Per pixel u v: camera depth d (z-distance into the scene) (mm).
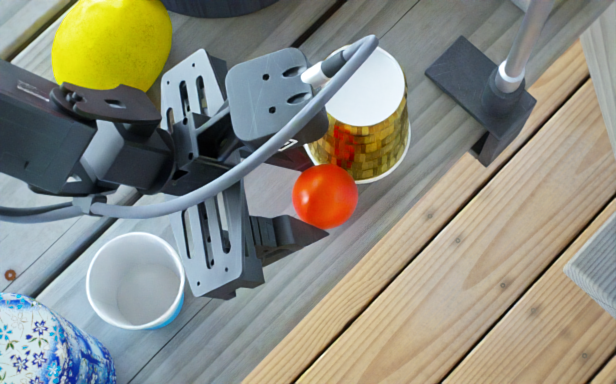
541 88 1569
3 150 545
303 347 1474
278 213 752
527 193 1528
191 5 772
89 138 558
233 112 573
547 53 781
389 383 1460
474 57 771
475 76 767
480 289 1492
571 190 1528
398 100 676
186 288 738
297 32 789
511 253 1505
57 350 581
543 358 1465
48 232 751
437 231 1521
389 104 676
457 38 775
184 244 641
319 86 567
